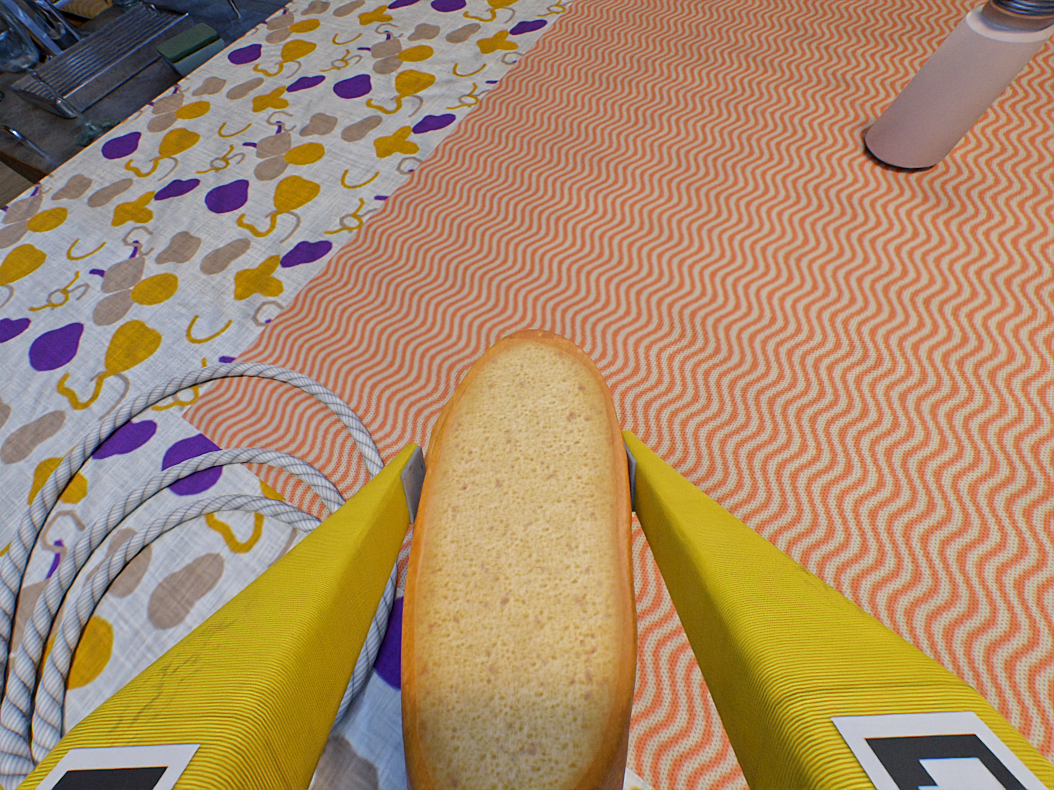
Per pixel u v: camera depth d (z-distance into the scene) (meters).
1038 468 0.205
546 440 0.112
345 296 0.299
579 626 0.093
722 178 0.312
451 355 0.268
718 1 0.420
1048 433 0.211
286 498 0.238
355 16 0.488
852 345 0.243
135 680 0.053
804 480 0.213
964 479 0.206
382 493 0.095
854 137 0.317
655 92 0.366
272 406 0.265
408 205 0.335
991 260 0.258
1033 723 0.165
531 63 0.406
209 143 0.404
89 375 0.293
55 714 0.198
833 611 0.055
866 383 0.232
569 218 0.310
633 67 0.385
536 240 0.304
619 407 0.241
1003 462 0.207
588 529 0.101
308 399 0.265
